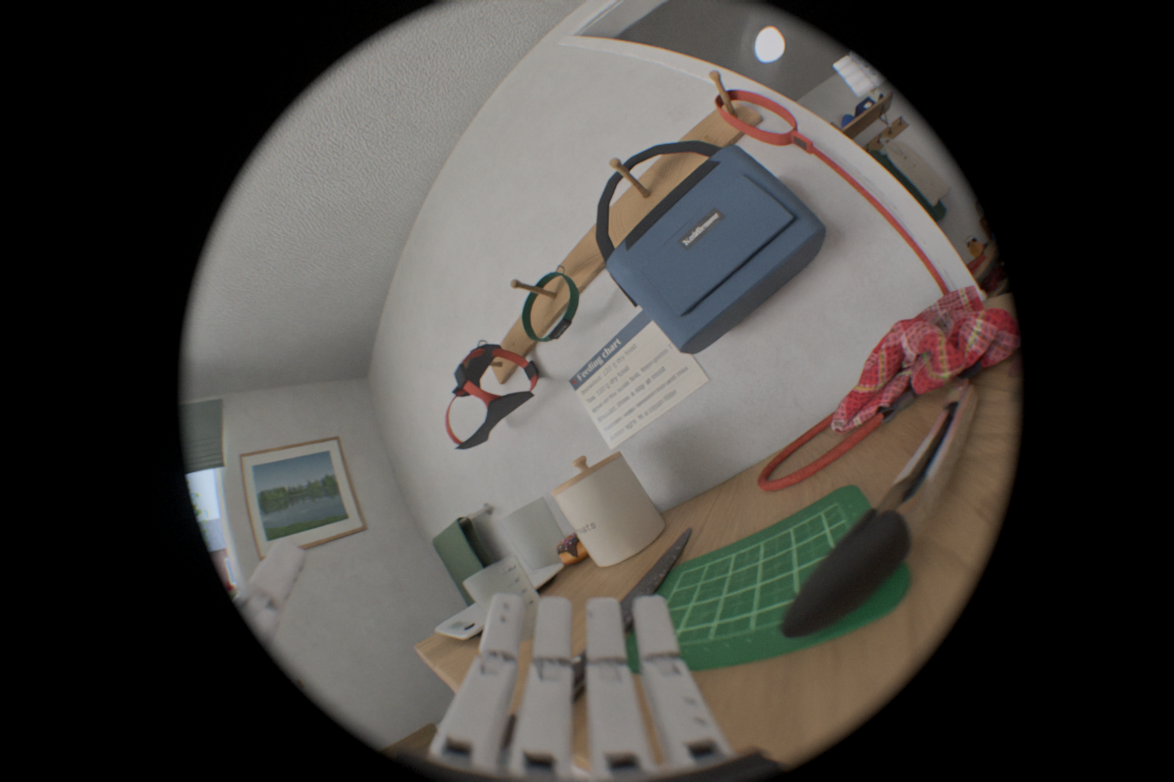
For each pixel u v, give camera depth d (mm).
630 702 51
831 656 55
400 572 1135
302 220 600
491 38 443
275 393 1027
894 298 253
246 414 813
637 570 283
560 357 591
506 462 736
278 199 447
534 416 652
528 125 585
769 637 88
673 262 289
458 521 840
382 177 728
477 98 664
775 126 291
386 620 906
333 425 1285
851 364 306
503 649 71
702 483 452
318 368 1236
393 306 1187
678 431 468
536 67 549
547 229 577
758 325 379
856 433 196
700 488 454
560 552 453
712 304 281
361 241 898
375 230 907
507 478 743
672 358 459
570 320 487
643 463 510
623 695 54
